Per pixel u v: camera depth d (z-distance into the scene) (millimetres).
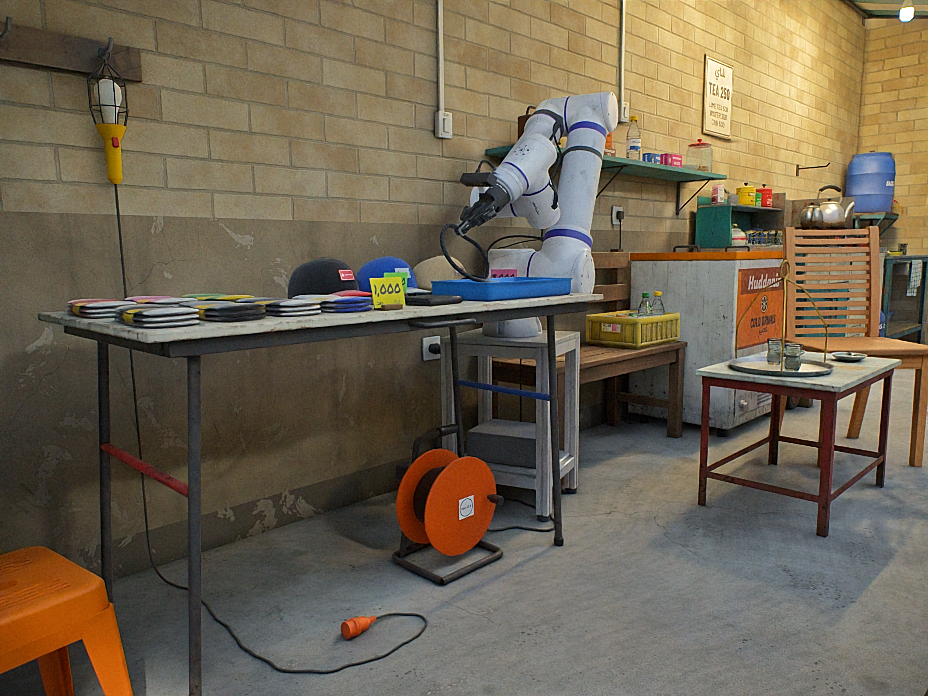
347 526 2153
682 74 3639
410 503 1867
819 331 2967
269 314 1284
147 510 1855
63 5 1605
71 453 1708
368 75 2228
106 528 1493
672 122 3613
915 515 2189
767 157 4513
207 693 1335
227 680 1376
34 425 1644
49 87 1601
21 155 1574
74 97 1639
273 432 2105
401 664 1423
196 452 1155
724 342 3036
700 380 3136
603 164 2952
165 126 1794
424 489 1853
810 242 2944
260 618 1611
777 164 4640
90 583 1089
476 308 1512
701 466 2280
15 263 1586
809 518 2174
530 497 2391
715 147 3982
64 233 1651
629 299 3477
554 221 1999
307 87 2076
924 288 5494
